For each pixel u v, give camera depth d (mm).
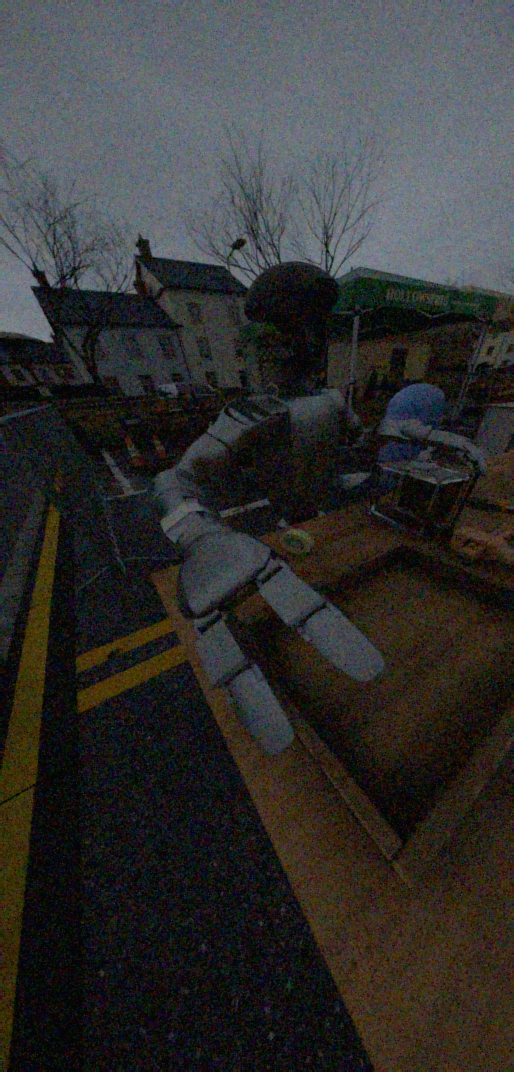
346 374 6732
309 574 402
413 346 7323
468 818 173
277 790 191
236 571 170
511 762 196
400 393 2167
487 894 148
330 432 509
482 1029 118
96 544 1145
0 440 806
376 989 127
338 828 173
